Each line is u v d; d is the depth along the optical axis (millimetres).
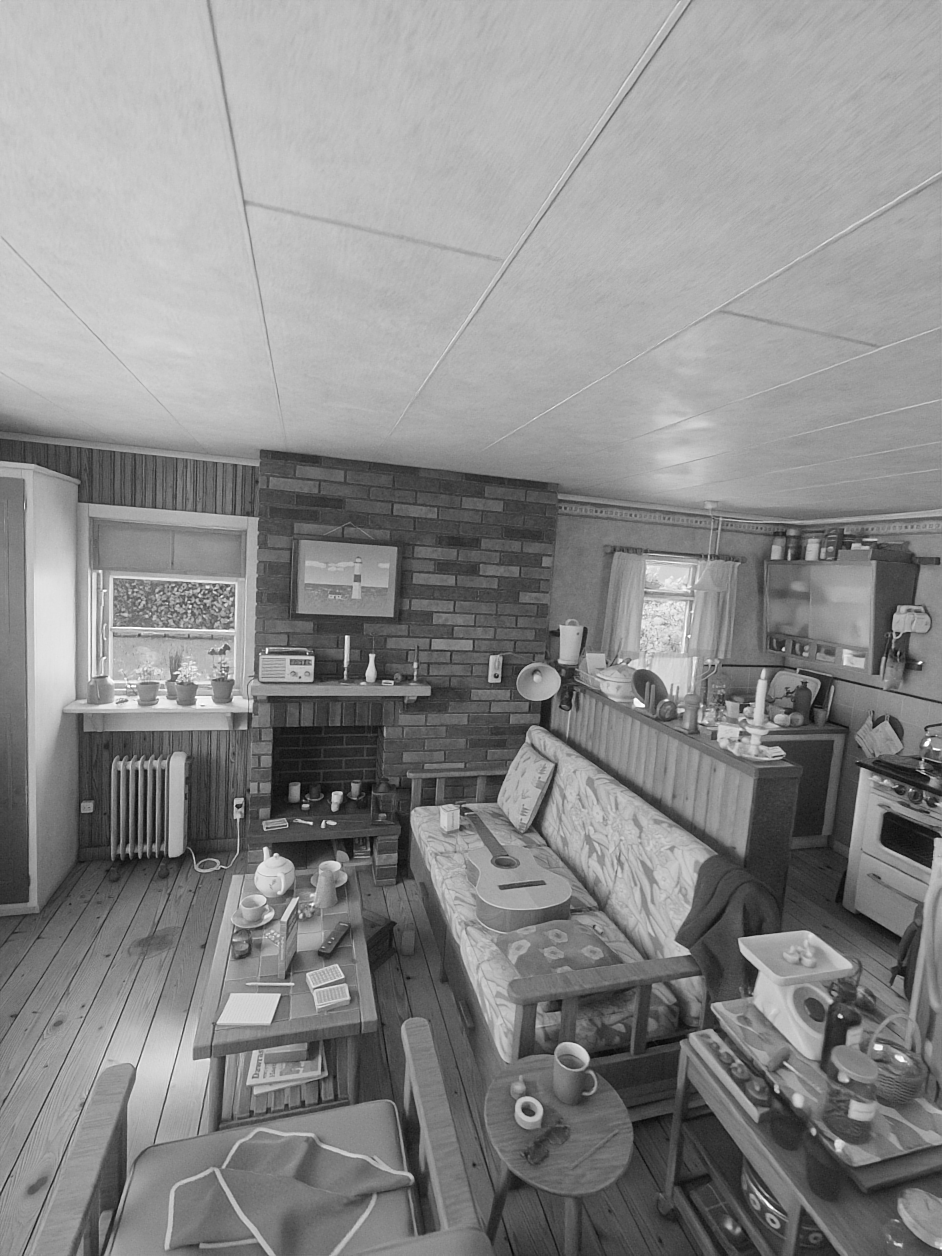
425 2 517
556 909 2039
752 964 1663
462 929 2099
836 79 566
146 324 1311
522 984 1548
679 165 698
